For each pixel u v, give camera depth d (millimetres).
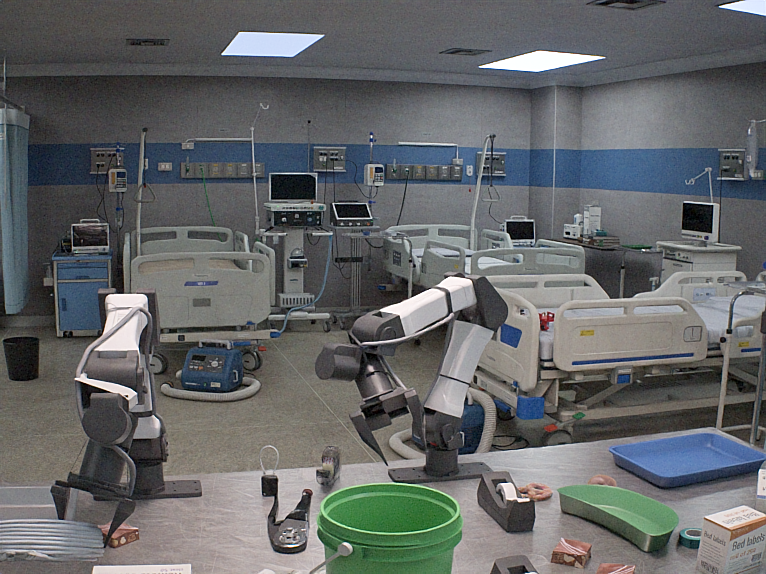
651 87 6942
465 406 4141
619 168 7519
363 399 1439
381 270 8358
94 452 1082
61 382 5495
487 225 8590
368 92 8038
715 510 1458
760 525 1187
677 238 6722
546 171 8267
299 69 7778
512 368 4176
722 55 5918
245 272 5640
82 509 1435
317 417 4881
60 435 4369
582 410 4306
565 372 4120
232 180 7821
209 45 6368
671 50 6028
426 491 1106
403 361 6376
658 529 1379
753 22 4663
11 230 6429
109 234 7585
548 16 4978
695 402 4489
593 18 4959
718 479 1619
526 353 4031
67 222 7460
